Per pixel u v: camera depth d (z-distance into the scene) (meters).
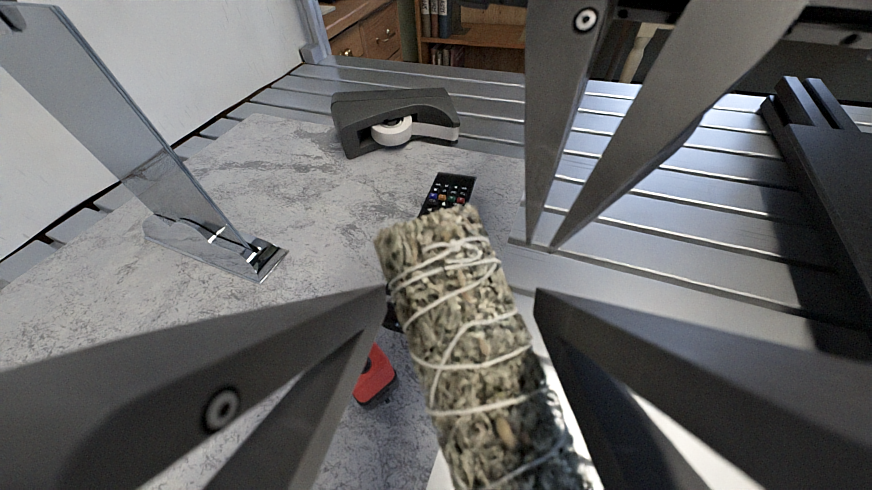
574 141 0.409
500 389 0.072
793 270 0.270
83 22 0.350
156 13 0.408
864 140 0.301
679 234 0.303
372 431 0.210
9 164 0.329
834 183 0.267
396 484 0.191
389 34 1.107
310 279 0.291
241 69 0.531
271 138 0.454
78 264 0.321
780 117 0.387
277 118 0.491
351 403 0.221
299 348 0.055
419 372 0.094
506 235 0.311
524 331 0.087
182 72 0.453
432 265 0.084
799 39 0.092
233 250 0.283
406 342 0.247
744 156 0.369
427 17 1.593
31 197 0.349
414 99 0.389
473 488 0.074
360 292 0.084
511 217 0.326
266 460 0.058
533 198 0.087
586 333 0.064
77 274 0.312
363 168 0.395
